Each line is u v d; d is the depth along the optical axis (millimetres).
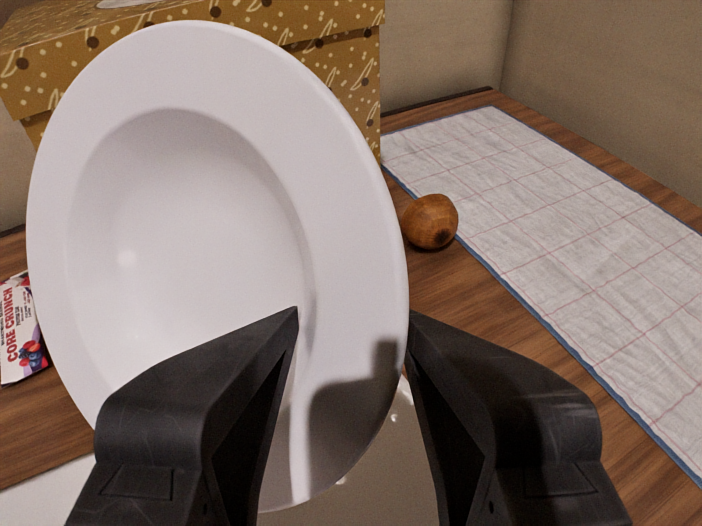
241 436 106
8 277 432
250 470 99
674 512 244
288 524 258
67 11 279
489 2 641
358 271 119
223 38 123
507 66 726
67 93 154
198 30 126
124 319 185
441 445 105
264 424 109
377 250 115
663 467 266
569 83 625
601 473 67
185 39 129
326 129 115
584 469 68
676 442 276
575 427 69
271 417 114
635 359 327
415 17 603
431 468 108
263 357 104
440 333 112
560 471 67
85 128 155
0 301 388
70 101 155
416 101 700
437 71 681
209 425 71
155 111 142
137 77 141
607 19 529
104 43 241
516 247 426
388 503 265
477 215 466
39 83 235
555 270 402
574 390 75
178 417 69
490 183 508
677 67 471
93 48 239
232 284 171
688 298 368
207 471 70
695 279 384
